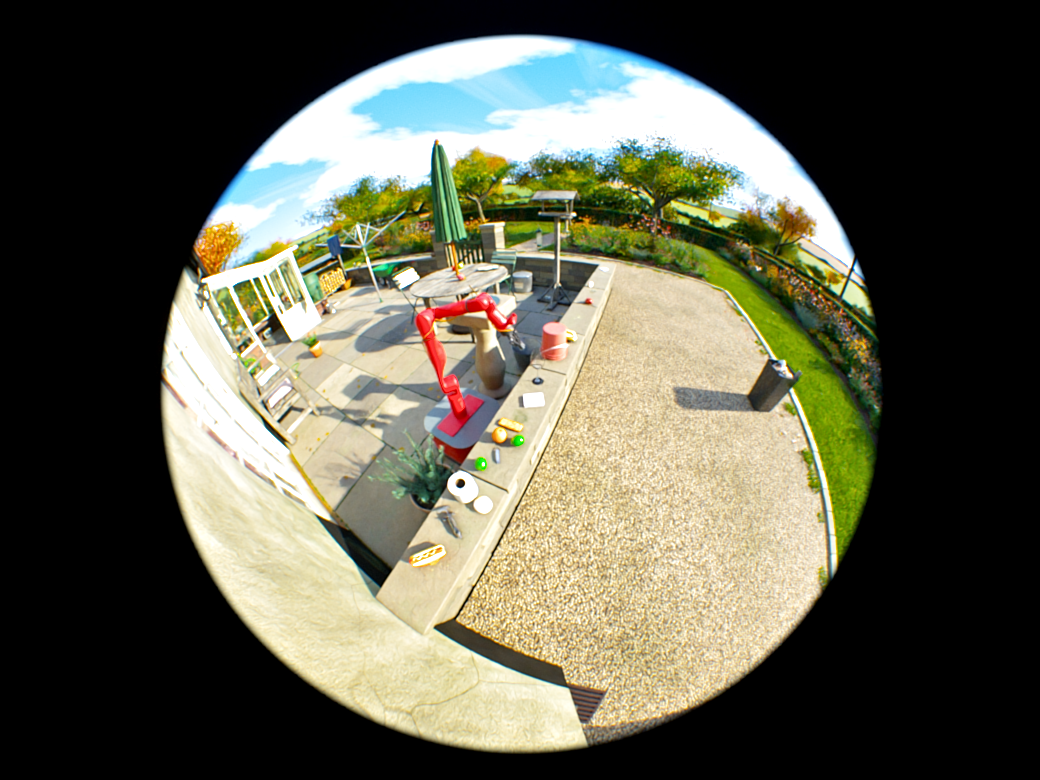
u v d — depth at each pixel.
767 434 1.424
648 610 0.790
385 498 1.431
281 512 0.600
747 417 1.590
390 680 0.207
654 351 2.320
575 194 2.217
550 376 1.419
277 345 3.734
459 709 0.197
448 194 1.738
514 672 0.482
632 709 0.359
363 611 0.446
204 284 0.903
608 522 1.194
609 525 1.181
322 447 1.736
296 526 0.623
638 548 1.057
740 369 2.065
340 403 2.148
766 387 1.455
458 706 0.207
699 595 0.768
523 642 0.750
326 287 5.474
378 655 0.277
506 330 1.111
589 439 1.615
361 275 5.777
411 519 1.333
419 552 0.715
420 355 2.644
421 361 2.555
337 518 1.278
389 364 2.575
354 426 1.914
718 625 0.590
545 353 1.521
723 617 0.614
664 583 0.880
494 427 1.173
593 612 0.840
